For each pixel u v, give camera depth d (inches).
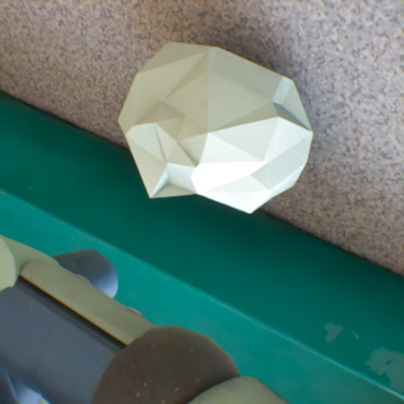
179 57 10.22
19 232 17.19
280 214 12.55
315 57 10.29
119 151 13.35
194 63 10.16
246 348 15.29
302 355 14.44
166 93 10.27
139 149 10.64
